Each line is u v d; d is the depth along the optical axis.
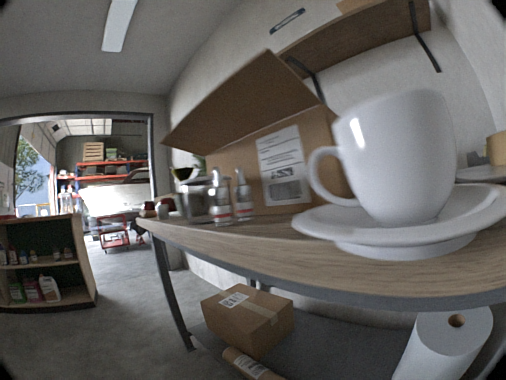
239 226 0.223
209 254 0.226
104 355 0.552
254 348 0.559
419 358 0.167
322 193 0.108
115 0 0.640
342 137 0.092
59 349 0.387
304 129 0.243
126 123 9.054
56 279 1.105
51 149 4.632
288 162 0.267
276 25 0.891
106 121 5.953
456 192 0.075
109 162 7.312
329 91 0.742
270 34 0.940
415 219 0.067
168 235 0.365
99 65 1.373
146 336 0.863
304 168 0.249
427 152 0.053
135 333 0.872
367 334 0.541
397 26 0.357
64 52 0.884
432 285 0.055
